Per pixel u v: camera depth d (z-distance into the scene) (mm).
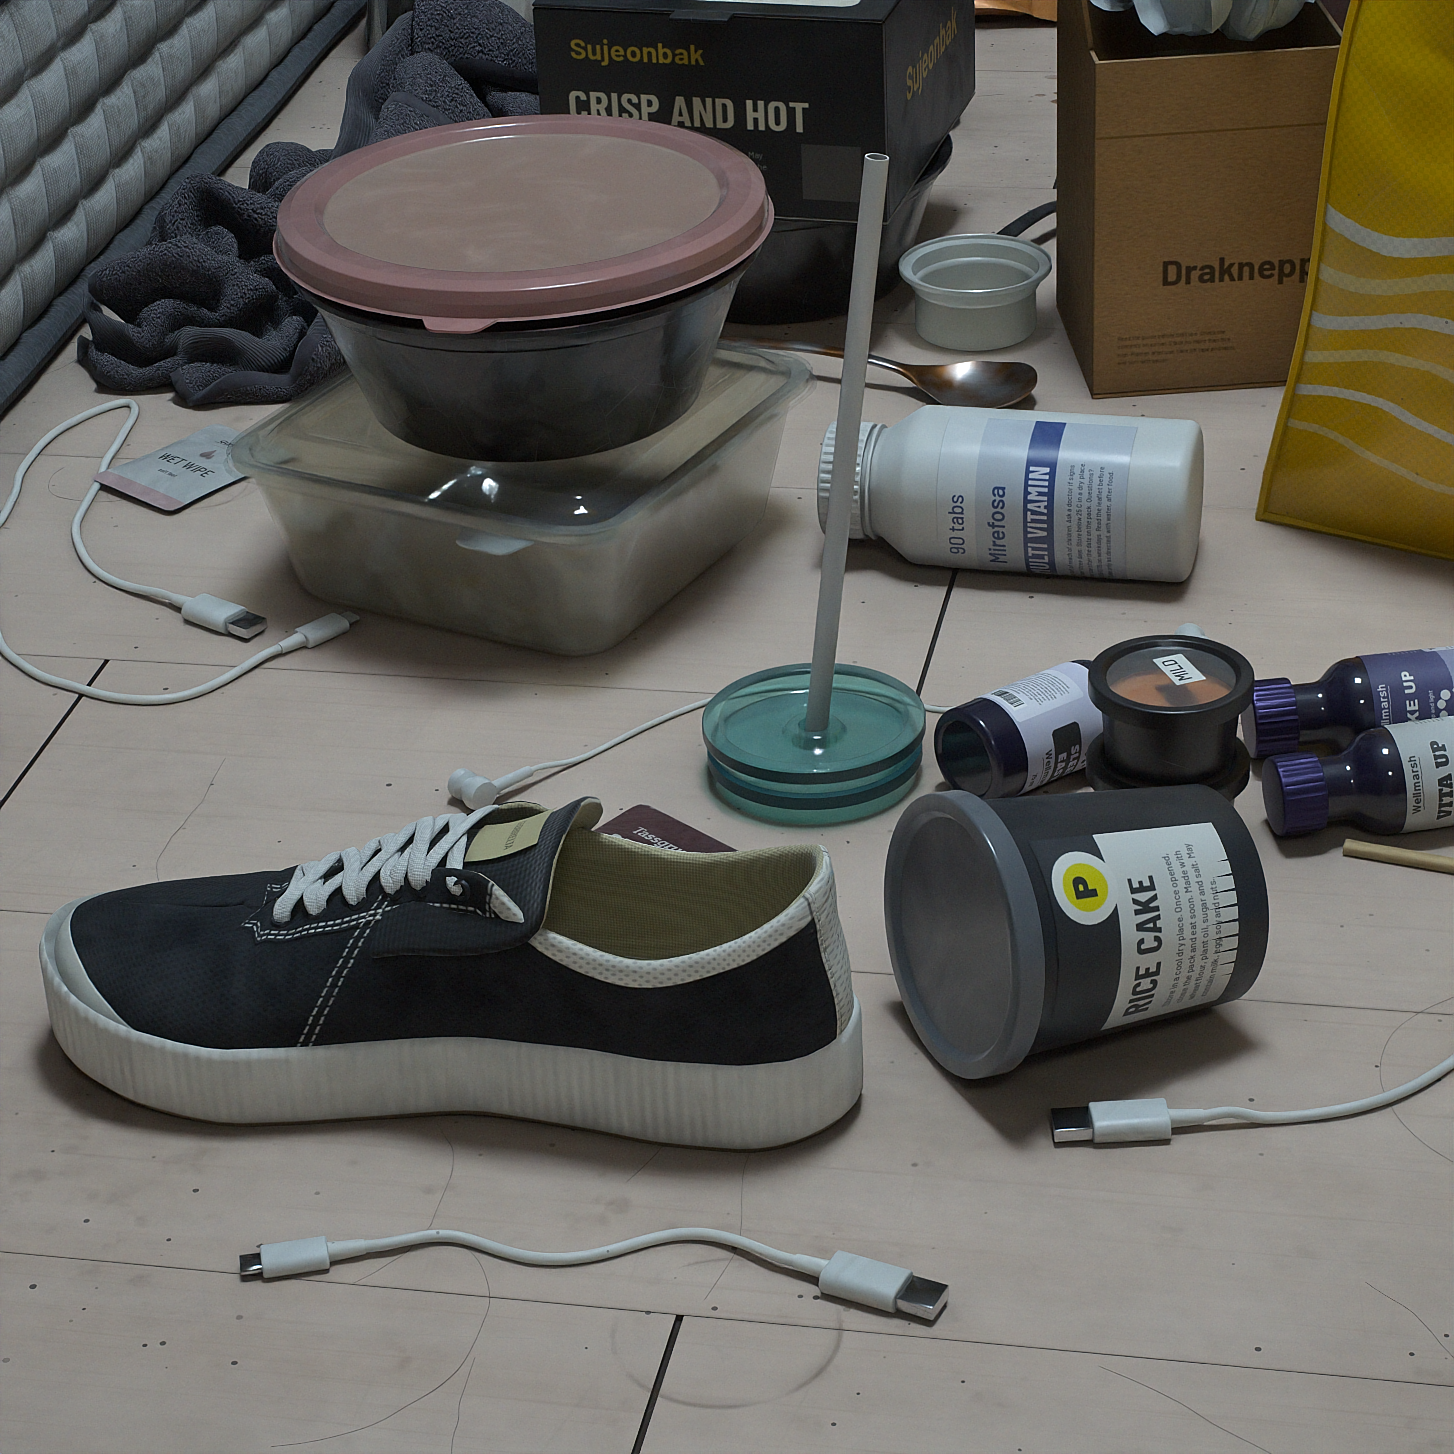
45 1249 1034
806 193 1560
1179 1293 991
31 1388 978
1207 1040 1101
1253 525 1422
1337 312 1344
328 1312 1002
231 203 1614
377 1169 1062
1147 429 1363
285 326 1611
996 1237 1018
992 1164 1049
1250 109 1477
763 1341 981
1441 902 1165
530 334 1270
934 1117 1072
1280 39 1574
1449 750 1188
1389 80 1283
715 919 1093
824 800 1223
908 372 1549
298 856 1227
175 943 1087
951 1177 1044
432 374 1299
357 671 1347
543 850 1039
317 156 1712
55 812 1262
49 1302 1012
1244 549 1403
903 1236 1020
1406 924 1154
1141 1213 1024
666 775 1265
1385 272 1316
